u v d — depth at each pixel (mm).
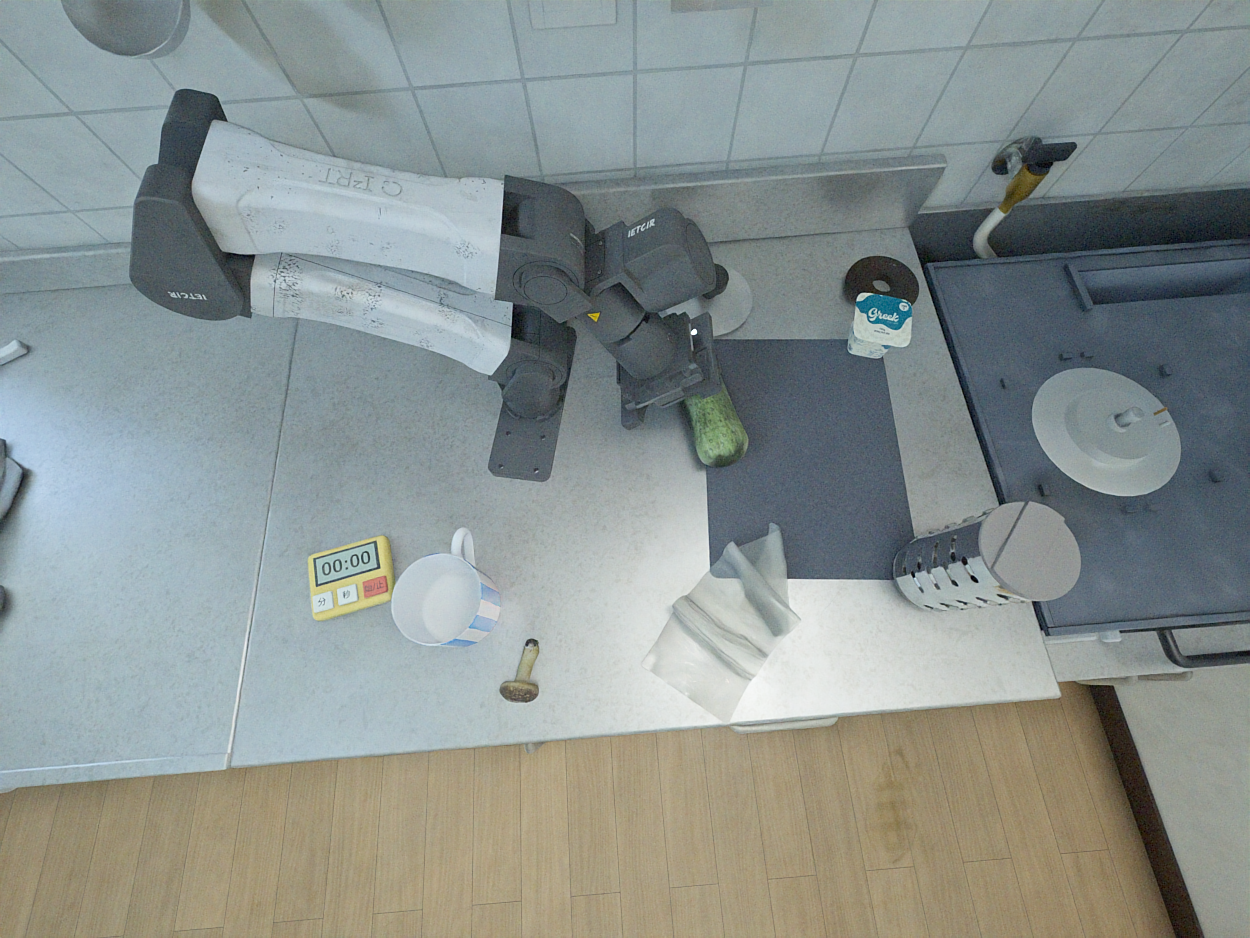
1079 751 1263
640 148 597
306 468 618
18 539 596
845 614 552
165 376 663
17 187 583
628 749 1282
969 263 697
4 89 491
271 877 1208
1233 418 621
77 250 658
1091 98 584
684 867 1200
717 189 636
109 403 652
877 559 568
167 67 485
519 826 1233
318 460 621
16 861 1228
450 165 599
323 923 1178
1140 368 645
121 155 558
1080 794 1233
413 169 600
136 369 667
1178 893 1127
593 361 659
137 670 546
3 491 607
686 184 627
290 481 613
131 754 520
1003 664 533
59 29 452
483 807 1247
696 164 622
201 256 350
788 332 668
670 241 388
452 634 547
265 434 634
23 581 580
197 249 344
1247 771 988
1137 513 585
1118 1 496
